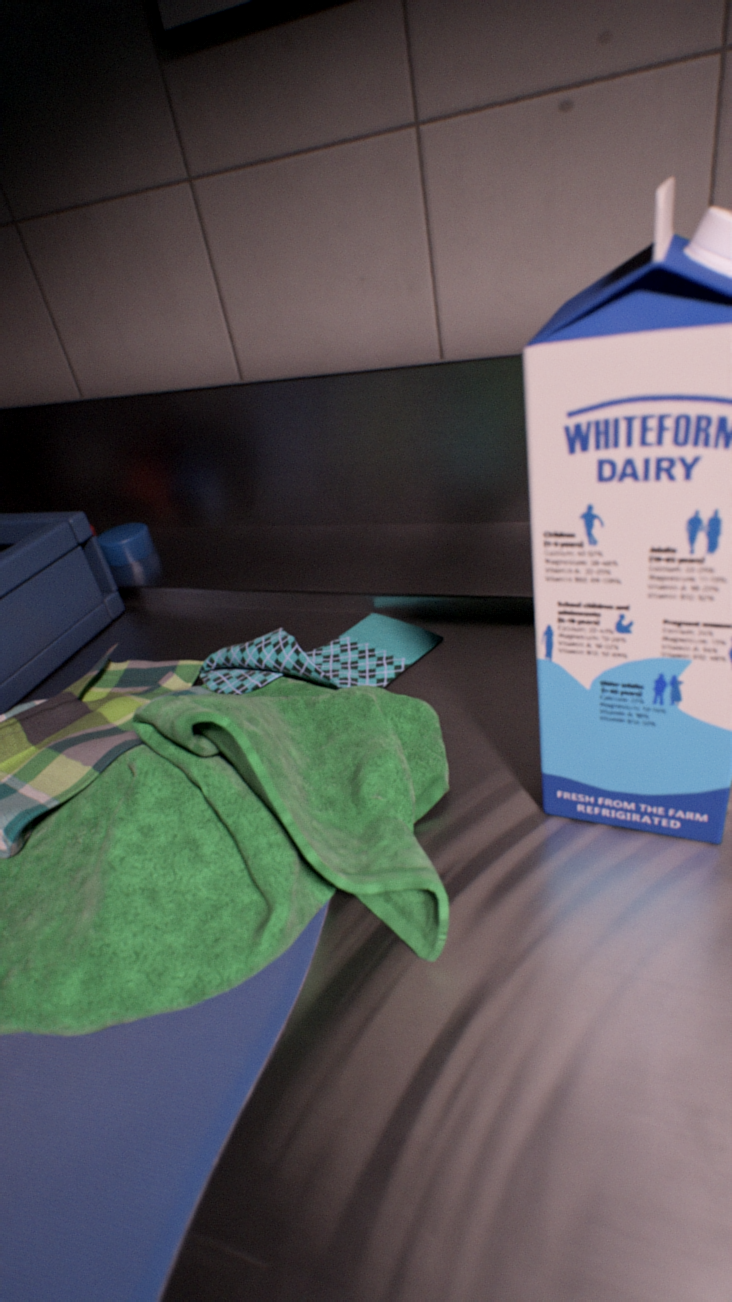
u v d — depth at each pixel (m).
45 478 0.774
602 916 0.297
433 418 0.583
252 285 0.602
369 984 0.289
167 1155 0.246
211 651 0.544
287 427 0.635
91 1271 0.222
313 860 0.283
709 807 0.305
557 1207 0.216
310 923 0.317
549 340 0.224
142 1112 0.260
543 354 0.227
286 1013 0.283
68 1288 0.219
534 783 0.368
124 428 0.698
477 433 0.577
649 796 0.315
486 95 0.473
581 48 0.442
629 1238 0.207
